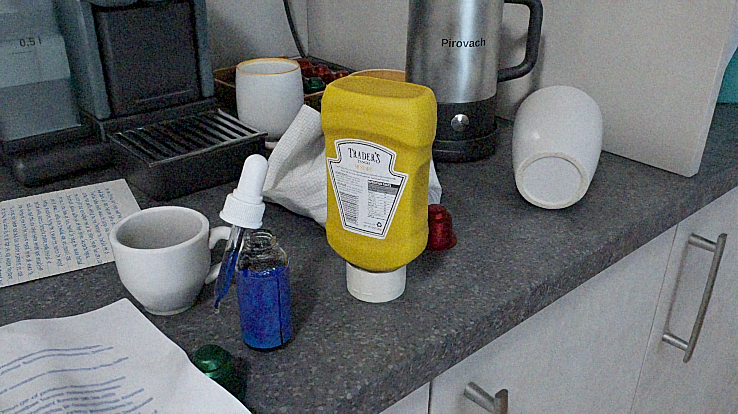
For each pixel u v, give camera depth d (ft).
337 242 1.447
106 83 2.034
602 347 2.103
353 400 1.228
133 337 1.359
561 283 1.635
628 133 2.197
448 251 1.678
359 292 1.473
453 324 1.408
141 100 2.046
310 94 2.539
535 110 1.924
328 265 1.614
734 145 2.341
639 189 2.014
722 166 2.175
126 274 1.351
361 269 1.475
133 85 2.059
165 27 2.061
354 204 1.385
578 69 2.267
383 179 1.327
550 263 1.631
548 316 1.766
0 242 1.699
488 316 1.453
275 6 3.193
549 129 1.827
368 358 1.308
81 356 1.281
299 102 2.224
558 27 2.277
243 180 1.171
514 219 1.835
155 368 1.264
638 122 2.159
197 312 1.440
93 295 1.495
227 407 1.129
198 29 2.140
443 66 2.049
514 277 1.573
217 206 1.892
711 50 1.925
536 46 2.175
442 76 2.063
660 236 2.095
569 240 1.733
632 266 2.030
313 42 3.365
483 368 1.627
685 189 2.016
